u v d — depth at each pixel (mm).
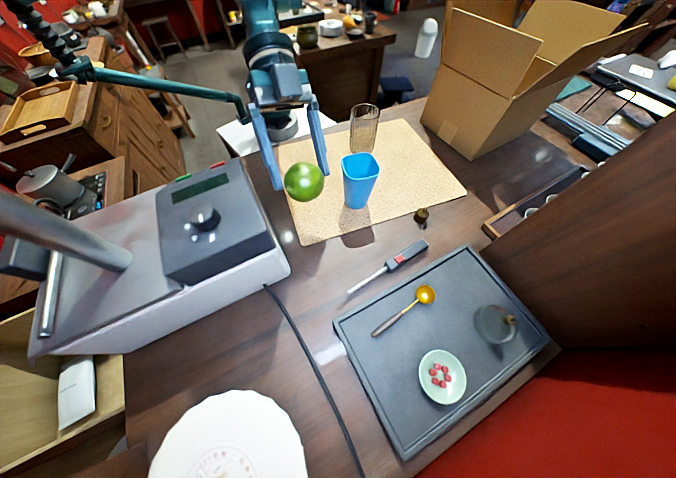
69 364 531
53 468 453
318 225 416
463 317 325
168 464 214
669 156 156
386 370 293
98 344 240
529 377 290
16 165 699
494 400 278
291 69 241
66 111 711
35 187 595
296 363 306
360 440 261
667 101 588
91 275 240
